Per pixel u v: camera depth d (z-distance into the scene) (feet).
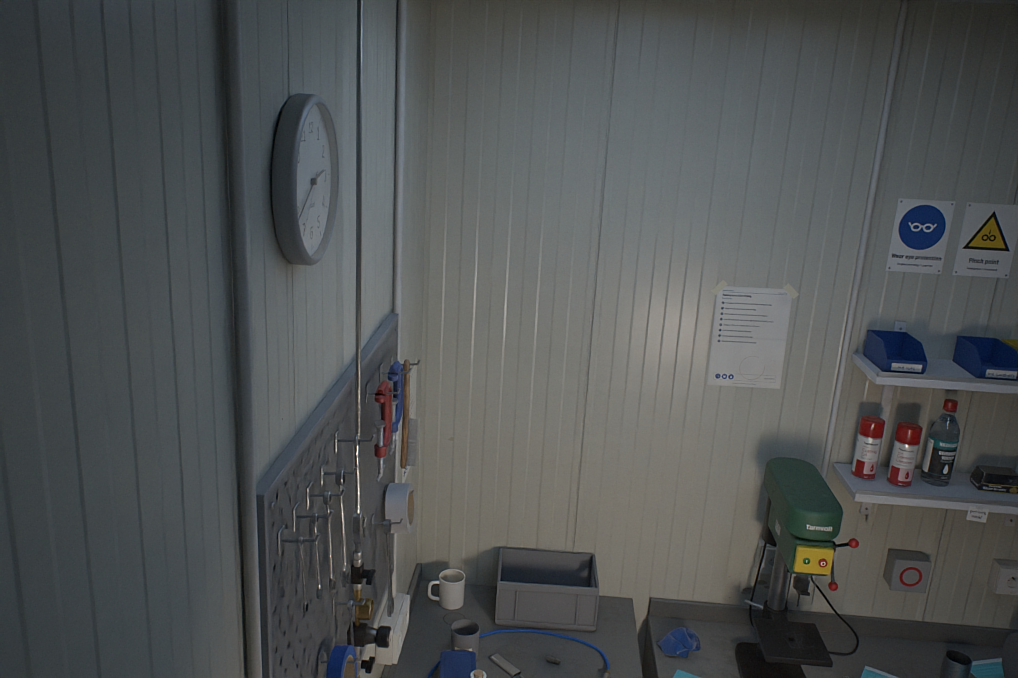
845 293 7.987
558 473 8.729
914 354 7.733
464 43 7.646
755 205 7.831
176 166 2.788
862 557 8.714
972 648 8.769
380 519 6.501
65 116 2.149
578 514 8.839
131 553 2.663
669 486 8.670
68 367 2.241
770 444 8.458
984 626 8.817
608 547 8.916
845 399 8.269
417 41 7.036
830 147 7.638
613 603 8.938
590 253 8.077
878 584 8.783
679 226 7.940
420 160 7.597
